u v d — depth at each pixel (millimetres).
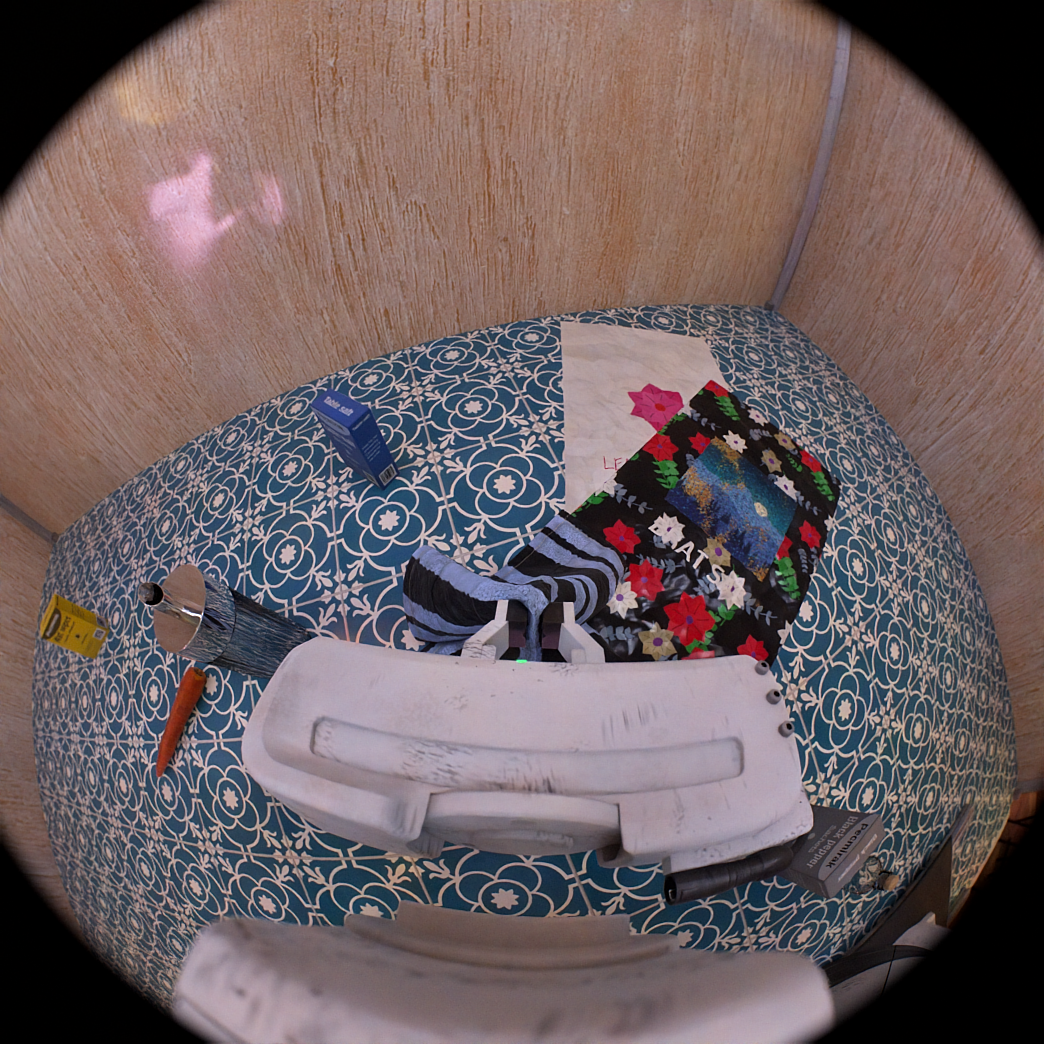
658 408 413
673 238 434
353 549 337
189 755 220
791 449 380
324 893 166
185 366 349
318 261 333
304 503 367
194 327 313
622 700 109
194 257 238
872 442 391
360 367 486
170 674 263
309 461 398
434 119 220
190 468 416
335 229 306
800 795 71
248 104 113
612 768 89
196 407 411
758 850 59
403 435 407
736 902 143
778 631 271
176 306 273
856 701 221
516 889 181
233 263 276
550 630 161
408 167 269
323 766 81
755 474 359
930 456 334
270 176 208
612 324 516
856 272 345
